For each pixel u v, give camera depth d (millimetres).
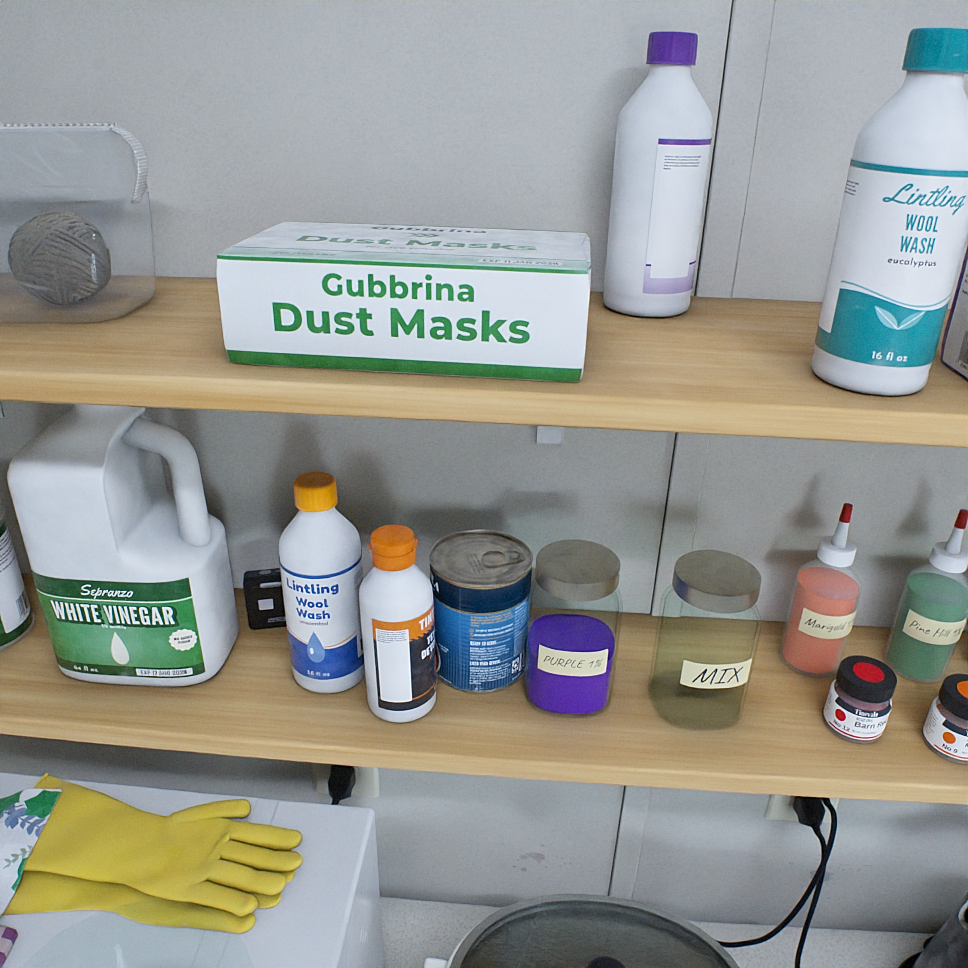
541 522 769
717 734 656
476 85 603
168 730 646
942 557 676
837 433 444
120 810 773
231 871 715
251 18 593
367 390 454
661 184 546
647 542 770
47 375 465
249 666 720
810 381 477
